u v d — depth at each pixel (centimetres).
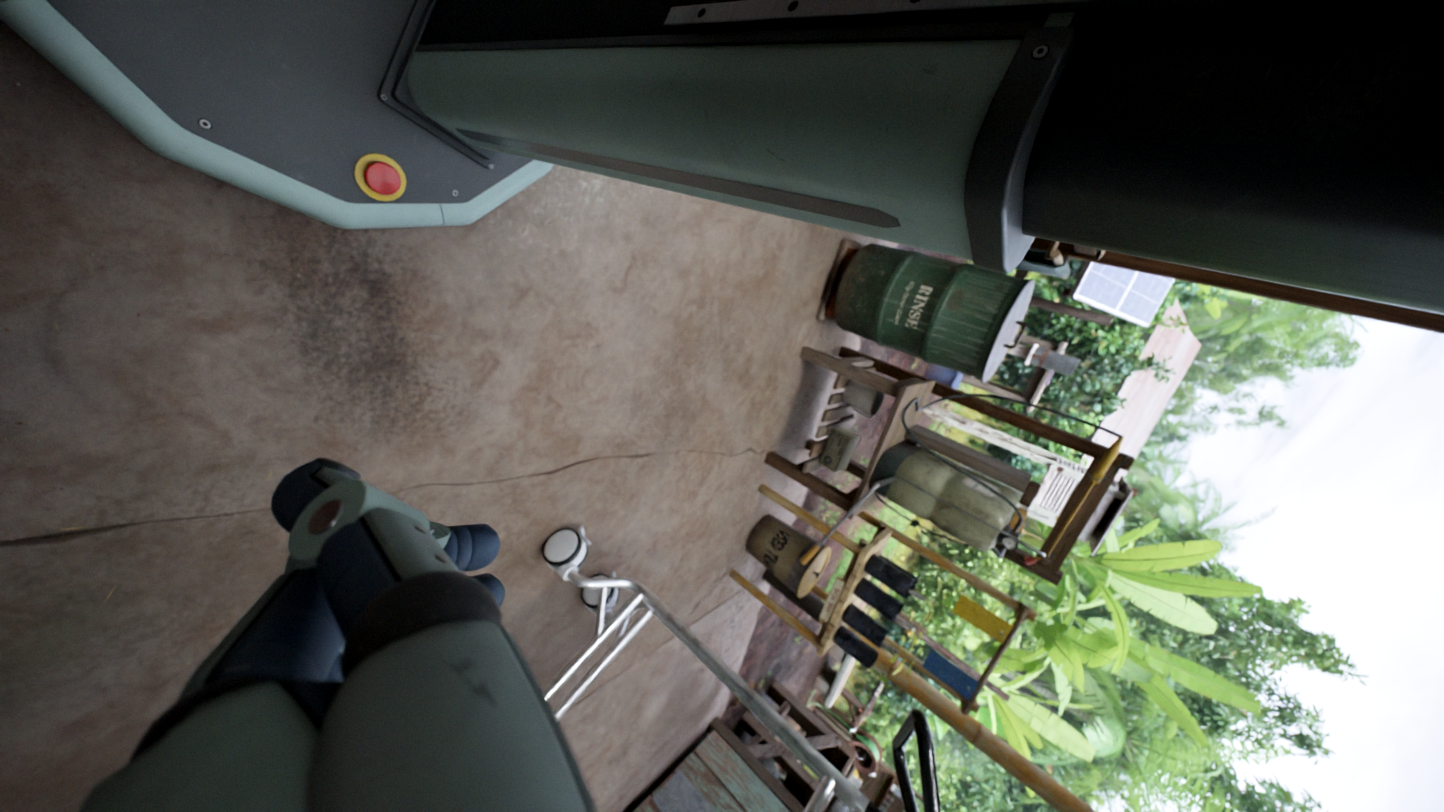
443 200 56.6
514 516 116.7
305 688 5.7
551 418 113.0
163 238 57.5
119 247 55.3
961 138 17.6
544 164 63.9
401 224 55.0
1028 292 156.1
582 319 108.2
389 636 5.8
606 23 30.5
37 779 69.2
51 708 67.2
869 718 809.5
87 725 71.0
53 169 50.1
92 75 36.1
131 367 59.8
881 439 176.0
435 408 91.0
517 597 129.1
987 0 17.1
